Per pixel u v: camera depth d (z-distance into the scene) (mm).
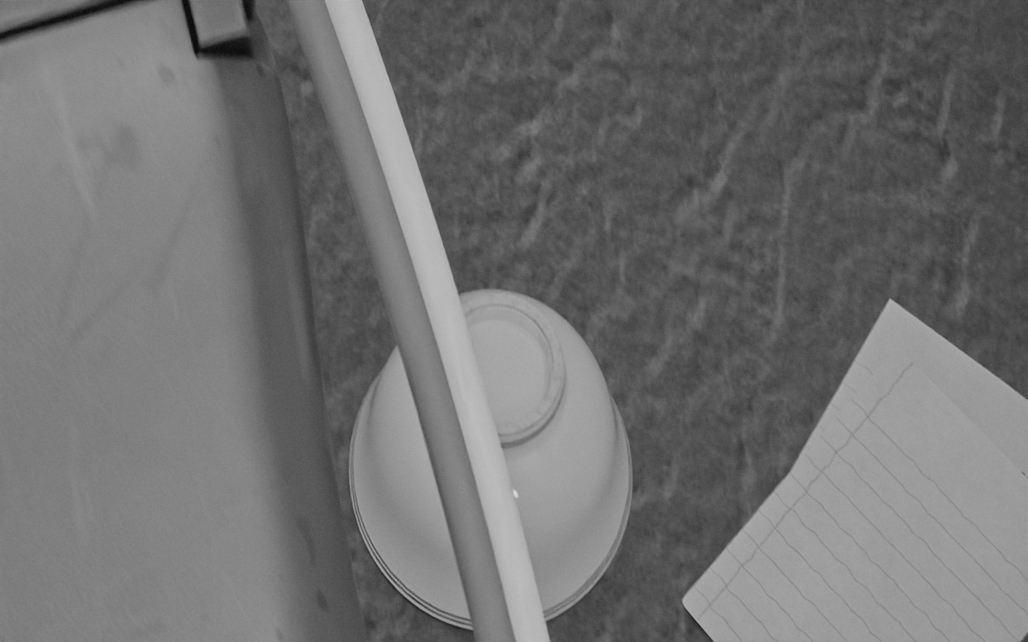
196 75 271
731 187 874
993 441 837
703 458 830
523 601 254
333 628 265
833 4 908
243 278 269
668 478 827
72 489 261
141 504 262
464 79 888
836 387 844
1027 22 908
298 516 266
